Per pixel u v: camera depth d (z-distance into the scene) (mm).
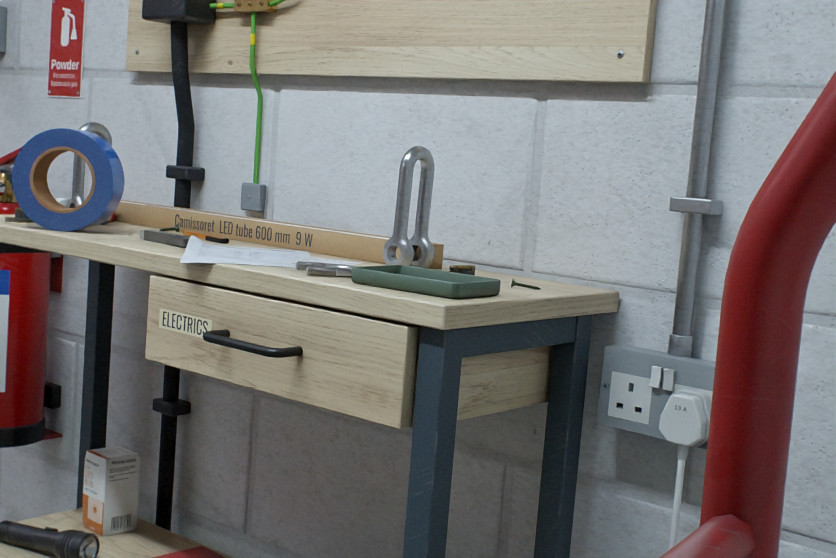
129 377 1860
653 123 1251
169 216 1634
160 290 1294
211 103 1714
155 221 1654
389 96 1491
